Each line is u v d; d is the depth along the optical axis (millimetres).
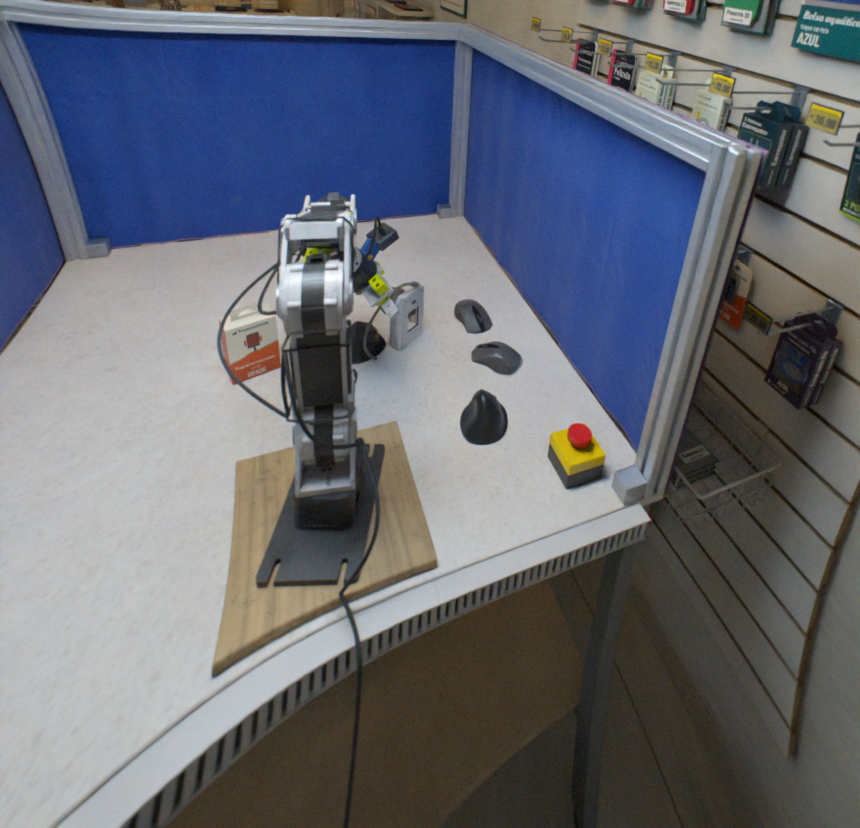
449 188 1721
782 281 956
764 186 893
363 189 1616
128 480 852
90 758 643
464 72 1554
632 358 962
